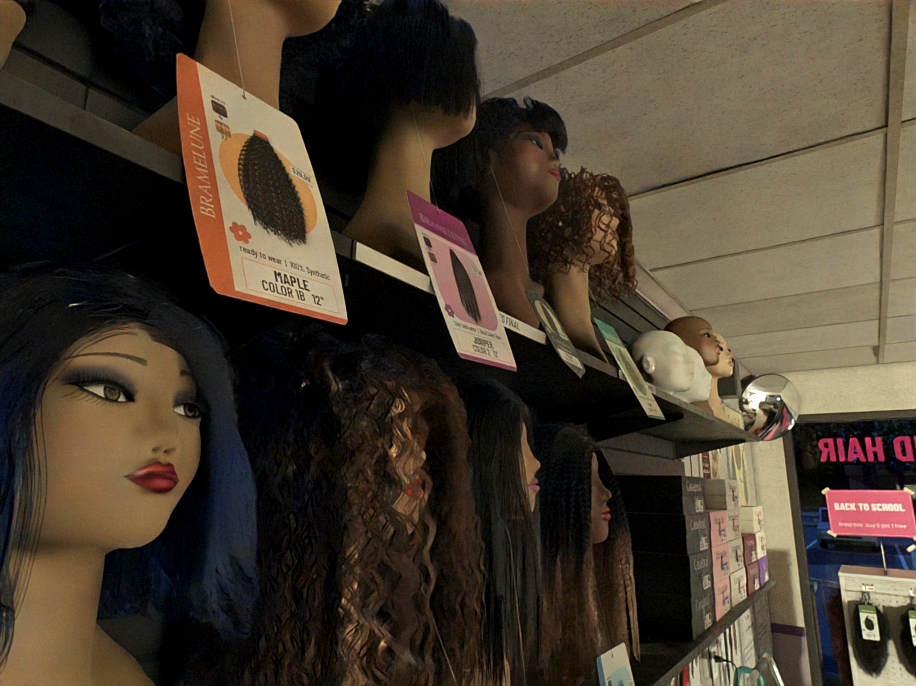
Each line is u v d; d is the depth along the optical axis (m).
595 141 1.403
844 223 1.801
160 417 0.399
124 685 0.451
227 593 0.466
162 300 0.432
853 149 1.408
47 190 0.396
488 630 0.690
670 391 1.737
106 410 0.376
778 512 3.883
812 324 2.884
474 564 0.620
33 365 0.352
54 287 0.392
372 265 0.526
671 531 1.346
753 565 1.942
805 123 1.317
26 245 0.491
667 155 1.458
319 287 0.440
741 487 3.553
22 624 0.375
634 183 1.597
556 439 1.030
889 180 1.537
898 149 1.398
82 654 0.405
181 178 0.384
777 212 1.737
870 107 1.257
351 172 0.937
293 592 0.507
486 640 0.688
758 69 1.150
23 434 0.331
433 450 0.732
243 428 0.600
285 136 0.499
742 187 1.595
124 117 0.662
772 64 1.136
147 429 0.390
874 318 2.764
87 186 0.389
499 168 1.020
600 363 0.975
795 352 3.468
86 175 0.375
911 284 2.307
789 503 3.858
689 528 1.349
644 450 2.054
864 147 1.399
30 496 0.319
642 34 1.060
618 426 1.595
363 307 0.646
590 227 1.177
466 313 0.626
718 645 2.612
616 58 1.126
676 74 1.168
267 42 0.603
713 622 1.460
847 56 1.110
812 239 1.908
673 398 1.329
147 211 0.424
